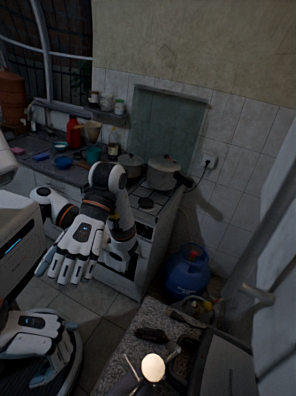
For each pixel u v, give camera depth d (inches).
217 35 46.39
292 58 43.45
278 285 7.51
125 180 18.68
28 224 24.39
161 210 51.69
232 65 47.80
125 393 22.28
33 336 12.26
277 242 9.37
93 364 51.73
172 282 61.81
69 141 70.77
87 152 61.73
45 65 70.99
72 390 44.44
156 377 12.99
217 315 66.83
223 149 57.78
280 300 6.91
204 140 58.82
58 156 66.88
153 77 56.70
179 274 60.95
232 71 48.37
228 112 53.03
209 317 50.37
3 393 40.42
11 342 11.68
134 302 67.15
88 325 59.42
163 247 69.08
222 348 24.29
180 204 71.85
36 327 12.87
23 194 72.35
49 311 51.11
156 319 30.09
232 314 57.89
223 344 24.67
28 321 13.01
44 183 64.37
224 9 44.45
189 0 46.12
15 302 37.86
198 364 22.70
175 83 55.12
